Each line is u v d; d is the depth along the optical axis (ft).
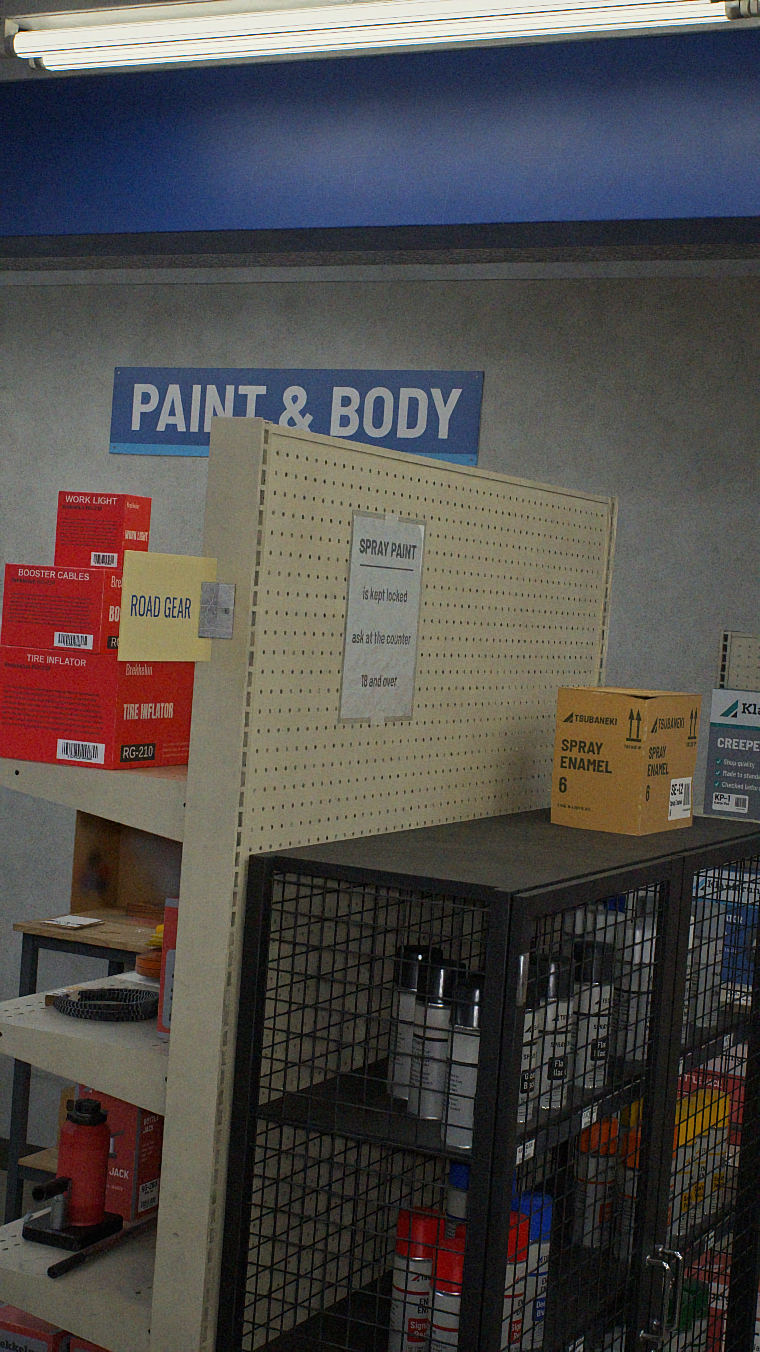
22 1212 18.914
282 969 8.671
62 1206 9.141
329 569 8.759
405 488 9.349
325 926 8.991
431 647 9.734
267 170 11.051
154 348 19.366
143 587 7.719
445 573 9.808
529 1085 7.973
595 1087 9.164
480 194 10.454
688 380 16.877
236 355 18.937
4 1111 20.214
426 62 10.599
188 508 19.188
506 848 9.131
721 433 16.744
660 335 16.991
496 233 10.675
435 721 9.842
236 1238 8.327
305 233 11.074
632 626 17.110
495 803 10.578
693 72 9.918
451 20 9.277
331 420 18.440
